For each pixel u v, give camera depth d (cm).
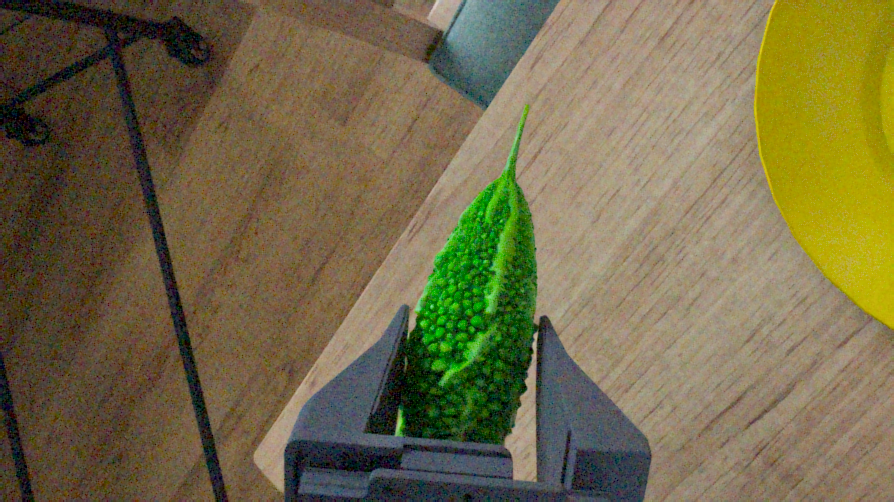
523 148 35.9
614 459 20.8
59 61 161.7
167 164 149.3
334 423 21.0
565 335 35.5
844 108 28.7
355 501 19.5
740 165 31.6
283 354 139.0
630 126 33.5
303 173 134.6
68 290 164.8
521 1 66.6
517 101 35.9
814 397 30.9
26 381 173.2
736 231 31.8
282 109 135.8
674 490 33.6
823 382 30.7
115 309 158.5
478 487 19.1
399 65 124.5
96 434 163.5
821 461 30.9
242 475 145.3
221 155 142.9
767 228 31.3
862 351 30.0
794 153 29.0
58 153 163.6
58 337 167.3
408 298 39.2
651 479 34.1
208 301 146.6
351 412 21.5
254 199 139.9
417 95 123.3
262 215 139.3
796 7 28.5
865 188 28.5
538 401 26.7
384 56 125.7
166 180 149.7
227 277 144.0
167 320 151.8
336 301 133.0
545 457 24.8
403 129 124.9
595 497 20.1
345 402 22.0
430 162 123.0
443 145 121.7
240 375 144.0
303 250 135.6
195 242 147.2
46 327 168.9
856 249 28.3
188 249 148.1
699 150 32.3
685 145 32.5
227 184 142.6
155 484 156.2
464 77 70.0
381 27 65.6
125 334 157.6
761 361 31.7
